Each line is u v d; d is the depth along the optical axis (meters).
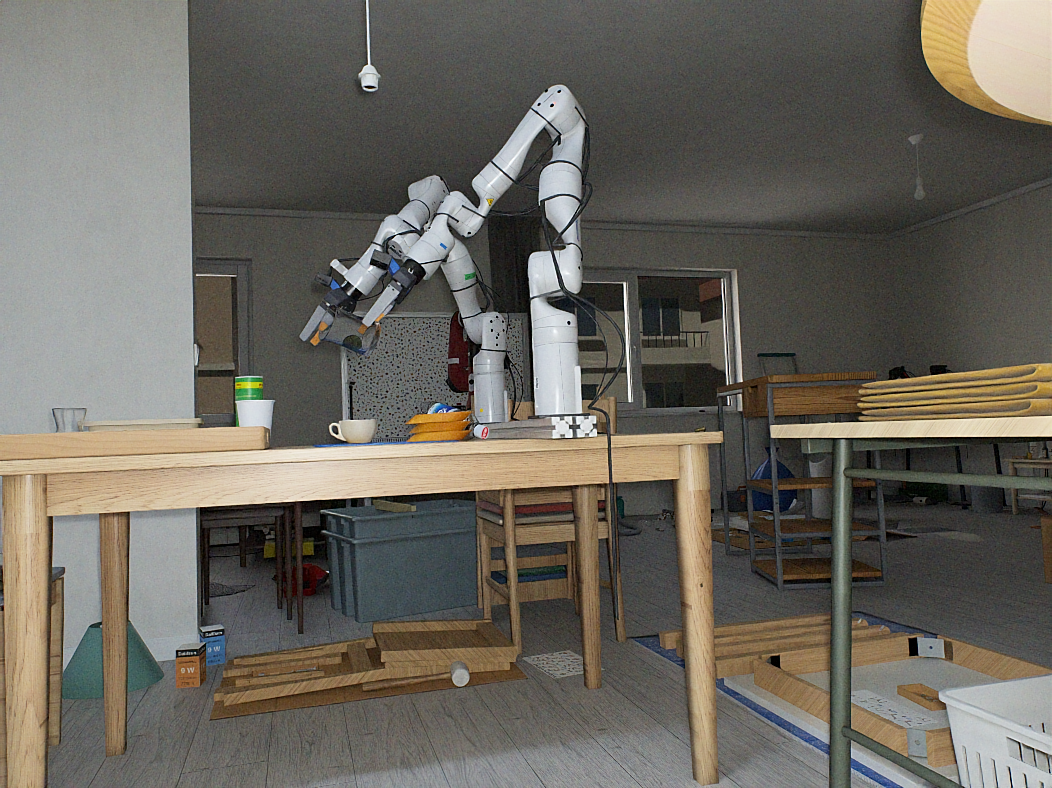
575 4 3.430
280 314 6.275
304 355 6.306
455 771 1.808
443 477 1.584
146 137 2.941
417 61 3.895
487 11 3.459
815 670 2.339
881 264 7.928
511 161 1.752
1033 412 0.982
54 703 2.072
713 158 5.475
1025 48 0.673
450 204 1.757
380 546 3.332
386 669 2.441
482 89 4.238
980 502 6.187
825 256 7.748
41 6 2.871
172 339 2.922
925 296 7.523
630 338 7.217
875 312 7.872
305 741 2.023
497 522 2.881
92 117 2.894
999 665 2.222
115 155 2.907
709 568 1.716
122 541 2.009
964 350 7.100
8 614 1.344
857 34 3.798
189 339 2.938
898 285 7.855
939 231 7.346
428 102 4.377
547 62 3.957
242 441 1.482
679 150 5.290
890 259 7.952
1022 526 5.385
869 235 7.843
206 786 1.782
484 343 2.323
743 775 1.732
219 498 1.465
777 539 3.630
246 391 1.957
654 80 4.209
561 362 1.544
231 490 1.472
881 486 3.638
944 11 0.623
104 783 1.821
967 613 3.076
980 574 3.817
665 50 3.880
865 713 1.812
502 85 4.198
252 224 6.258
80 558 2.793
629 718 2.095
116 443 1.422
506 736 2.003
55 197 2.843
